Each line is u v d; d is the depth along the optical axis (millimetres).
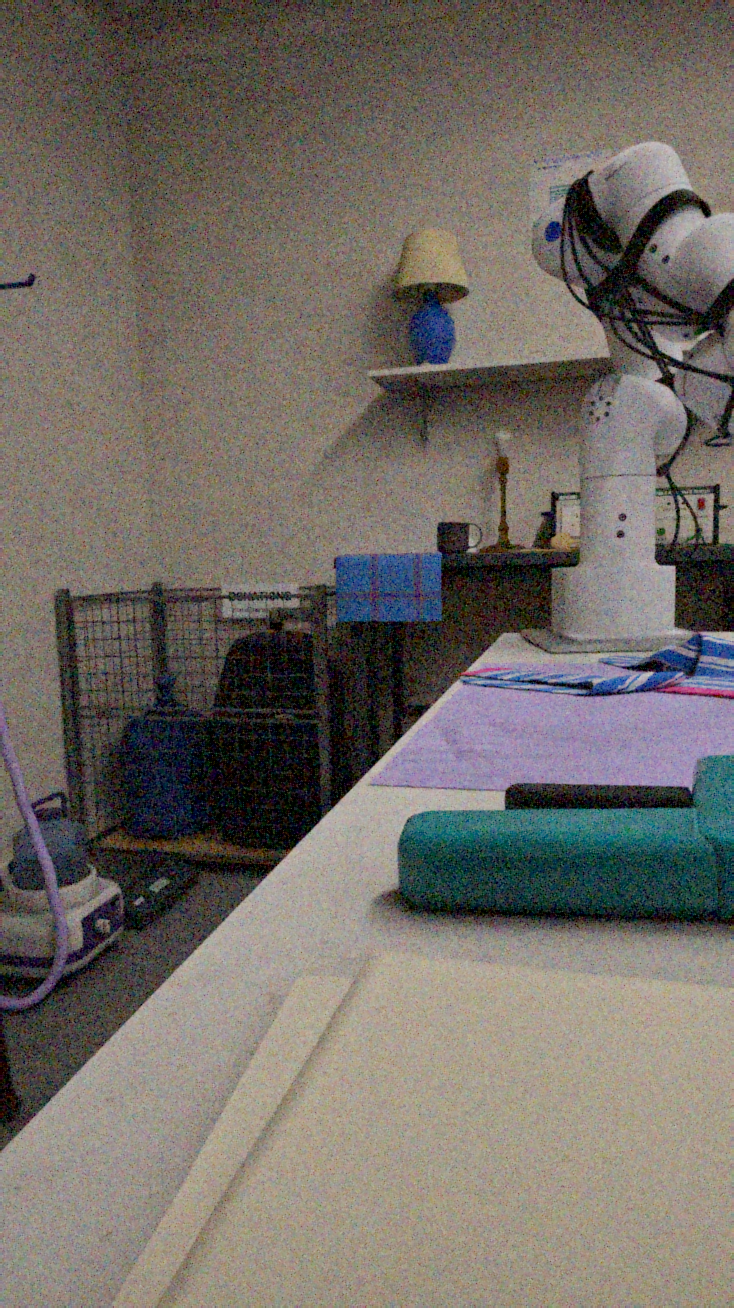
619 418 901
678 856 241
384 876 286
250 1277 120
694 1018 182
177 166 2836
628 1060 169
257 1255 124
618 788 309
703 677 673
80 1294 128
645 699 599
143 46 2781
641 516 918
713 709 553
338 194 2721
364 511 2828
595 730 502
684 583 2615
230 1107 158
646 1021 182
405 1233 127
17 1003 1746
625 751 449
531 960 225
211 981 219
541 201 2579
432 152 2637
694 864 240
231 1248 125
